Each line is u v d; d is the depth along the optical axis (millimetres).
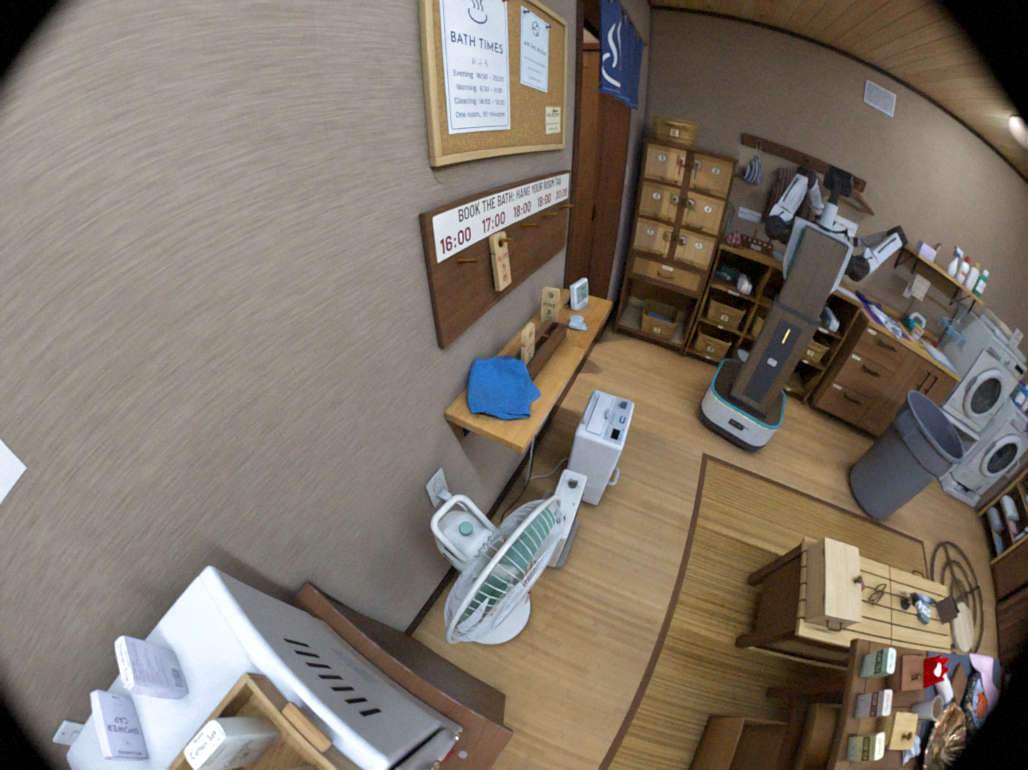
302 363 390
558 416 1886
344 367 460
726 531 1298
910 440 874
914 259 1017
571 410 1916
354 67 261
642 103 1528
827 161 1139
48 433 113
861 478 1227
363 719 181
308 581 503
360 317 455
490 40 393
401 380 592
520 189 681
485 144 524
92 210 111
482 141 513
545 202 816
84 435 151
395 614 889
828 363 1593
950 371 866
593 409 1284
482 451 1075
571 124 812
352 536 595
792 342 1186
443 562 1111
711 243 1683
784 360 1256
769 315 1226
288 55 191
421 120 390
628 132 1390
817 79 842
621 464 1631
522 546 546
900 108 552
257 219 265
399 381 588
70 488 135
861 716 199
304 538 474
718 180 1427
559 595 1178
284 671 175
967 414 814
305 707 155
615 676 914
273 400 364
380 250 440
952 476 995
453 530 605
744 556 1191
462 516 632
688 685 834
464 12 317
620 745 708
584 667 955
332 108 272
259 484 371
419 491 787
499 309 841
